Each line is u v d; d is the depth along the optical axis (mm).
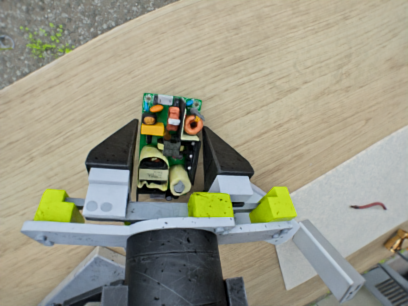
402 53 198
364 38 179
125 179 107
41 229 83
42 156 158
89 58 136
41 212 94
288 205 124
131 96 157
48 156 160
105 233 92
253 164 215
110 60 141
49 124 149
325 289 470
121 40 137
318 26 164
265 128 199
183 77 160
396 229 418
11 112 137
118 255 225
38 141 152
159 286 74
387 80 211
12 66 700
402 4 172
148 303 71
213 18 144
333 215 297
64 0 652
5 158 150
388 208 348
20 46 679
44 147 156
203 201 105
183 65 156
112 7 701
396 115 241
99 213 94
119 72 147
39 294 233
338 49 178
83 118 155
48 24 671
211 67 162
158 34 141
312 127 213
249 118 190
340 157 246
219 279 88
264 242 285
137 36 138
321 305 2778
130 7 717
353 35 175
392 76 210
